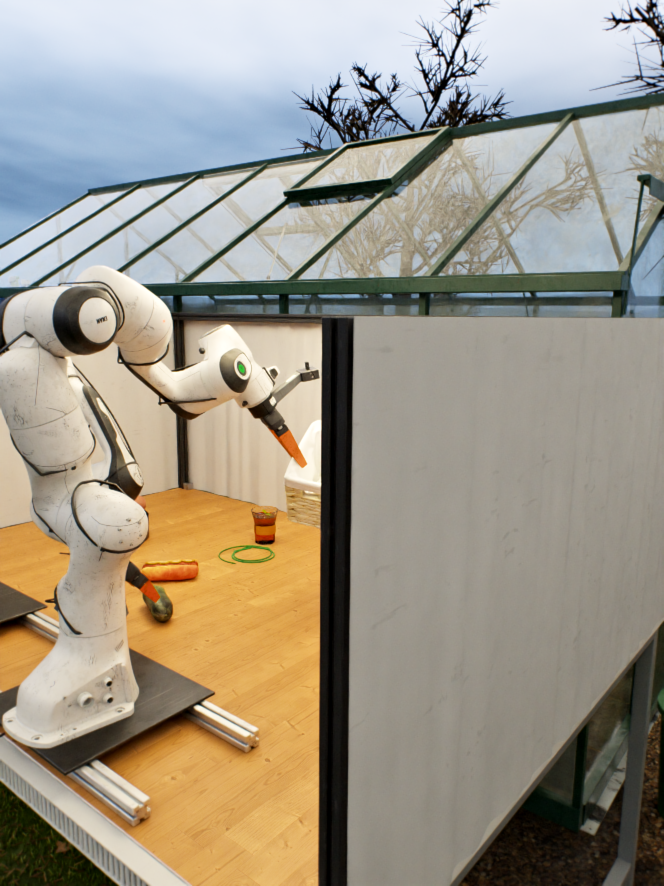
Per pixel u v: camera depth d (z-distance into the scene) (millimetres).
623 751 2604
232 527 2340
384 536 679
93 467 1414
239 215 4953
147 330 1198
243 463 2640
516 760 1025
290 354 2413
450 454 762
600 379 1122
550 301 4617
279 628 1594
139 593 1784
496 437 835
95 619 1157
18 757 1131
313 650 1492
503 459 863
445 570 786
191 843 947
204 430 2770
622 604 1385
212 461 2761
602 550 1227
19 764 1113
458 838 908
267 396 1527
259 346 2501
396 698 737
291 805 1022
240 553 2088
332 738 694
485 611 871
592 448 1132
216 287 2781
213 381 1385
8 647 1492
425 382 698
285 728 1211
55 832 2204
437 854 855
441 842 856
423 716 783
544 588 1035
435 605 778
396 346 654
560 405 997
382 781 734
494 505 853
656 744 2693
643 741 1760
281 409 2477
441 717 820
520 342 864
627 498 1308
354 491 629
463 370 755
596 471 1158
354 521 635
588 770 2528
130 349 1227
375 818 732
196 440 2798
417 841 807
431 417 718
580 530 1123
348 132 18447
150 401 2703
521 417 894
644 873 2070
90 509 1092
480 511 834
